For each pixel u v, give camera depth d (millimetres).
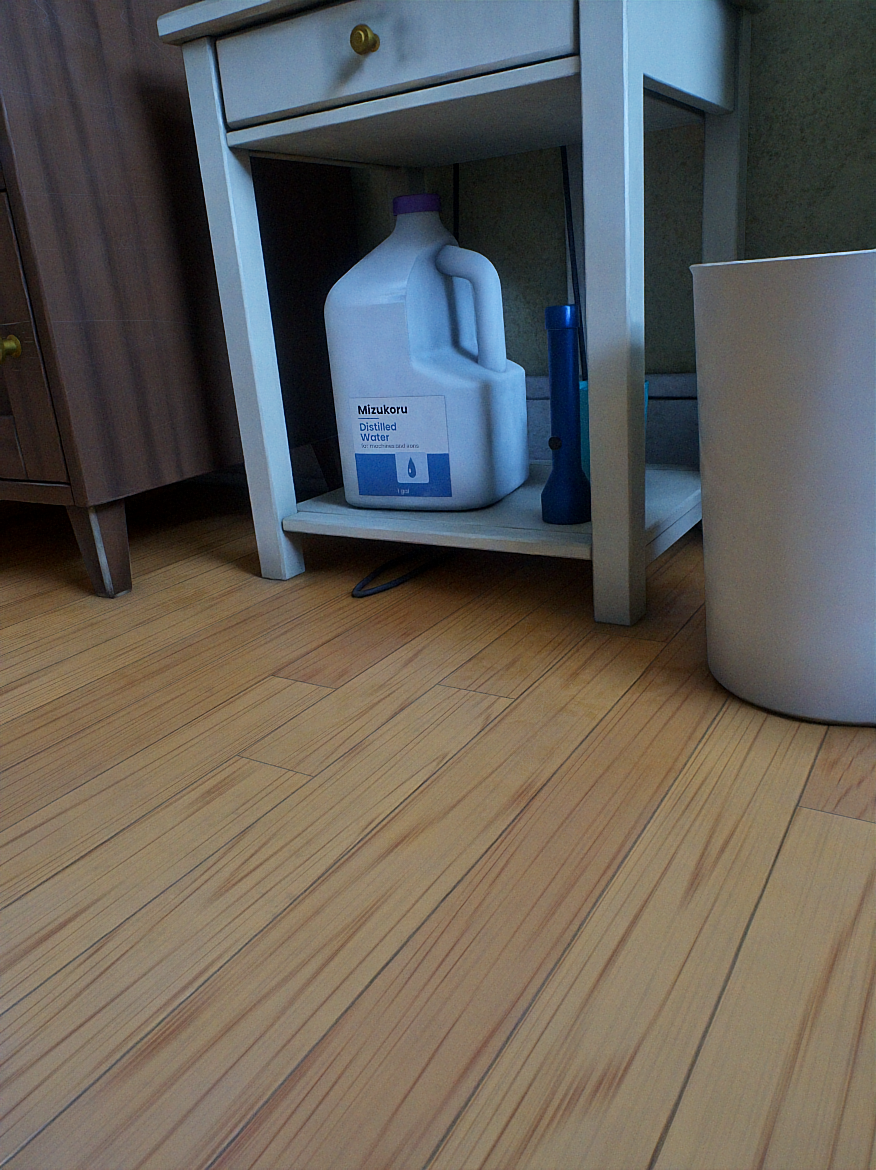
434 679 577
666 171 841
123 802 462
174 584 820
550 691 546
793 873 367
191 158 788
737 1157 253
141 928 367
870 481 425
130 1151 270
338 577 801
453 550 835
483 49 561
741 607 491
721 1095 272
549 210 911
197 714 555
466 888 375
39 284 680
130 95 729
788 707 486
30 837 438
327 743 506
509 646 619
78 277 706
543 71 548
